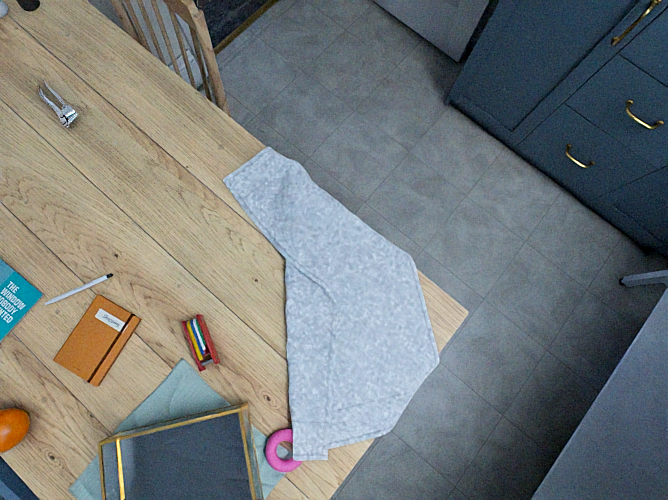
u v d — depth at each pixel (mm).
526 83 1307
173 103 830
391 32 1791
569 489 1144
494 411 1404
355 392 697
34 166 784
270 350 713
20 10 874
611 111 1166
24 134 800
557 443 1385
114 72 843
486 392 1419
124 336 701
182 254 751
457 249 1548
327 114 1674
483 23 1646
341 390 697
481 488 1341
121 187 779
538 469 1362
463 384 1423
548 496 1137
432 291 751
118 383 690
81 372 684
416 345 721
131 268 741
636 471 1162
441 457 1361
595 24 1012
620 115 1156
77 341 696
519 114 1438
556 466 1158
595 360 1461
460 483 1342
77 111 817
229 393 693
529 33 1158
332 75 1723
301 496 657
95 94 829
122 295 728
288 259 736
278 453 671
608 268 1551
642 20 926
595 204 1521
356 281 746
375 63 1746
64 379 688
